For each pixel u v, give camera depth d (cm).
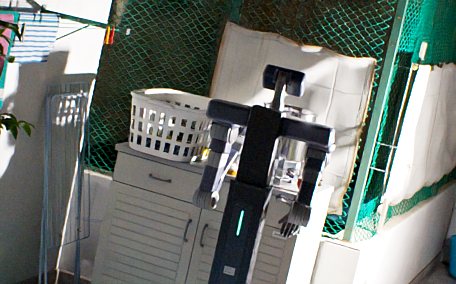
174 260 550.2
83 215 620.1
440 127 730.0
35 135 563.1
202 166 545.5
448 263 897.2
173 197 550.1
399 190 606.3
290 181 553.1
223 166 499.9
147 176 551.6
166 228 550.3
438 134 730.6
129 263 558.3
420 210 726.4
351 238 582.7
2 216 551.9
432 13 650.2
